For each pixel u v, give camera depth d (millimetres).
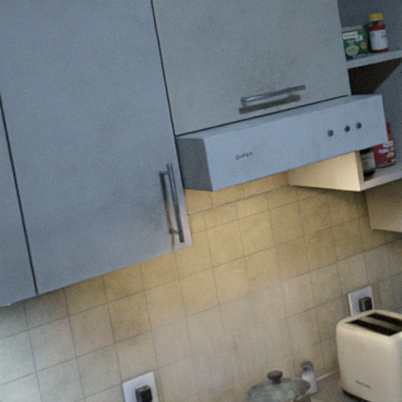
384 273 2873
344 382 2578
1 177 1879
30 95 1913
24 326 2224
